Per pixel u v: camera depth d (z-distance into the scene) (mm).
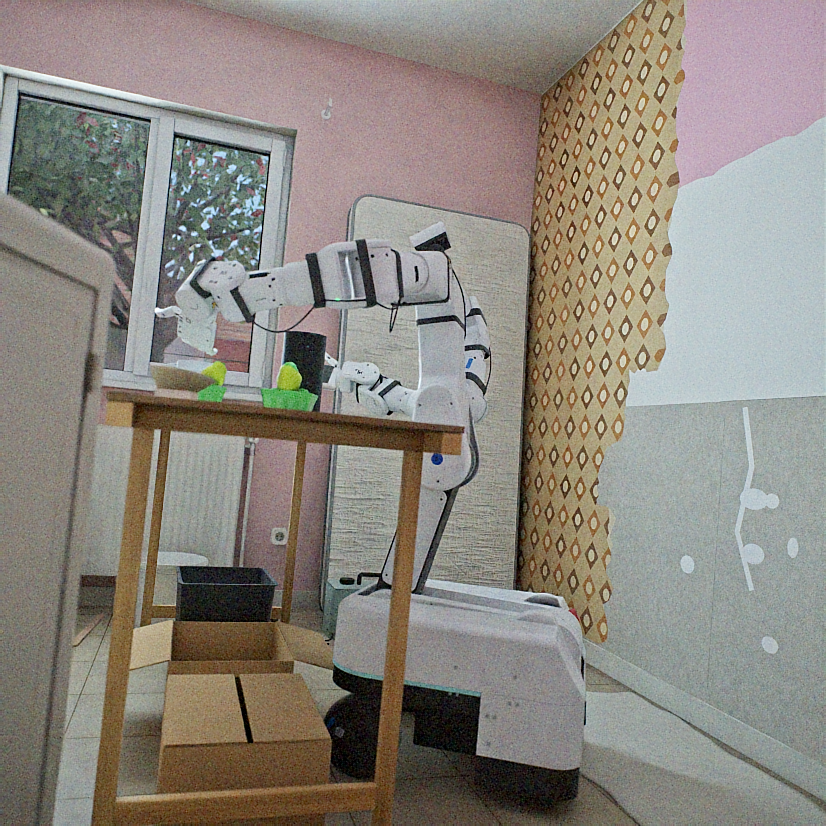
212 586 2161
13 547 678
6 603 675
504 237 3438
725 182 2281
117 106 3116
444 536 3206
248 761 1296
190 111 3180
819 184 1928
